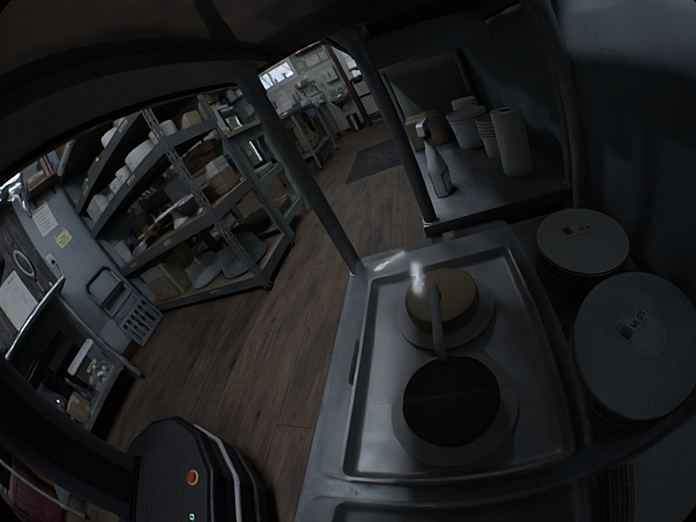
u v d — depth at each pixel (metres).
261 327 1.238
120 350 1.553
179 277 1.749
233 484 0.447
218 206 1.253
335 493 0.294
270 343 1.115
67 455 0.236
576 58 0.374
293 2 0.266
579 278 0.335
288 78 4.831
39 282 0.979
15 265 0.770
